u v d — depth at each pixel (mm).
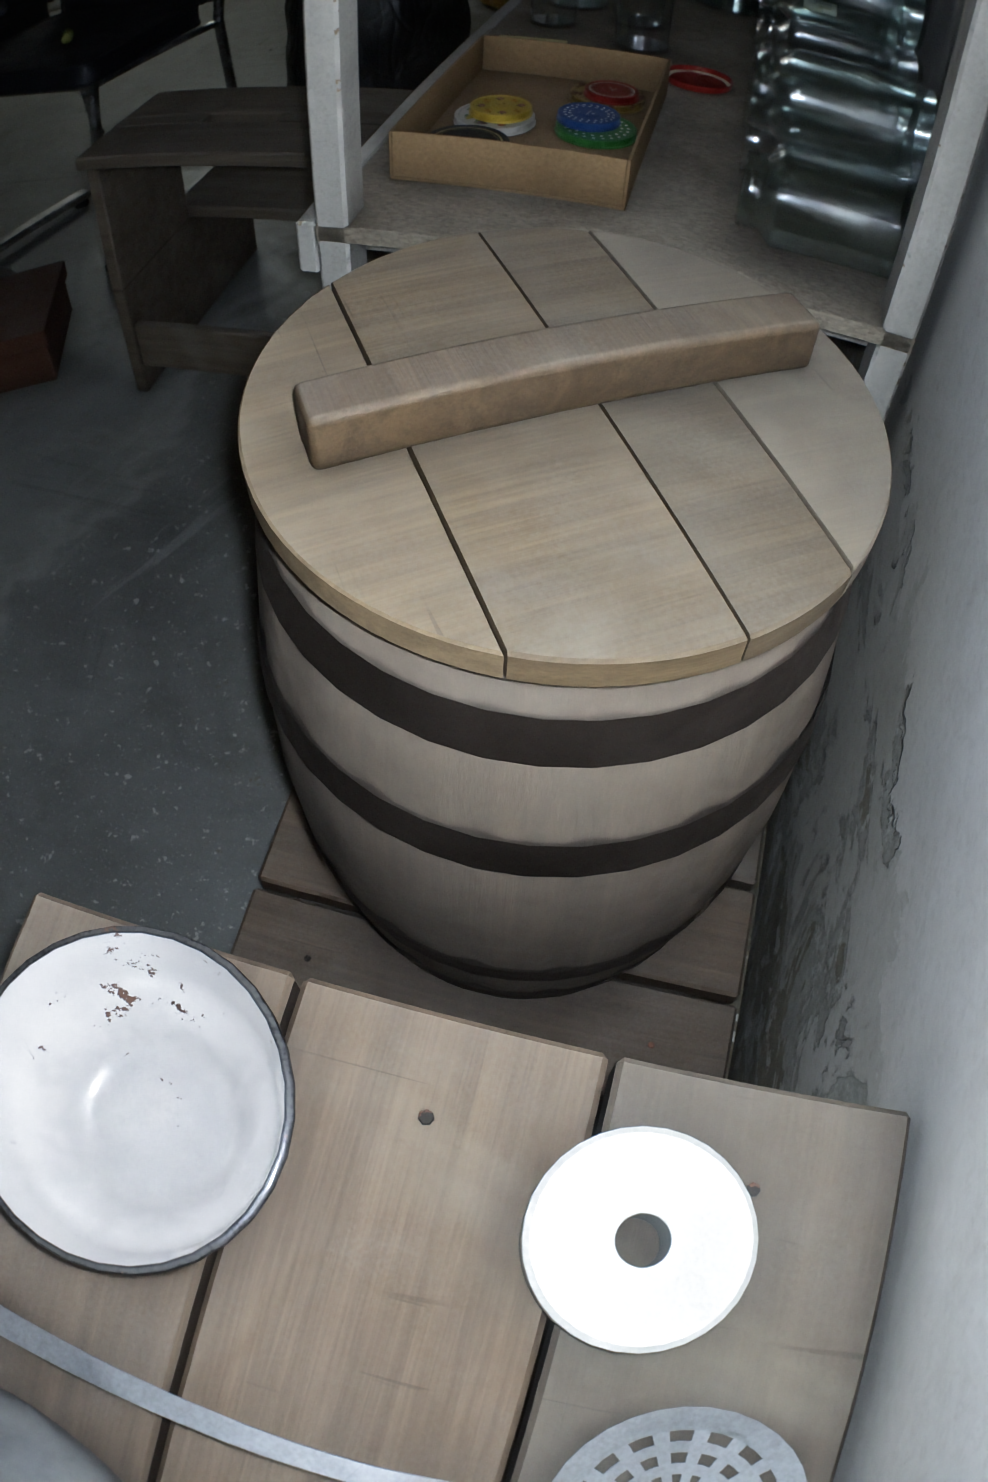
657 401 506
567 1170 401
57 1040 424
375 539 451
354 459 471
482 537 453
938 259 673
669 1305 372
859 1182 426
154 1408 334
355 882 703
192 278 1444
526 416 488
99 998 433
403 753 514
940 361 703
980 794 484
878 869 639
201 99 1129
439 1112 441
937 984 480
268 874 923
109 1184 409
